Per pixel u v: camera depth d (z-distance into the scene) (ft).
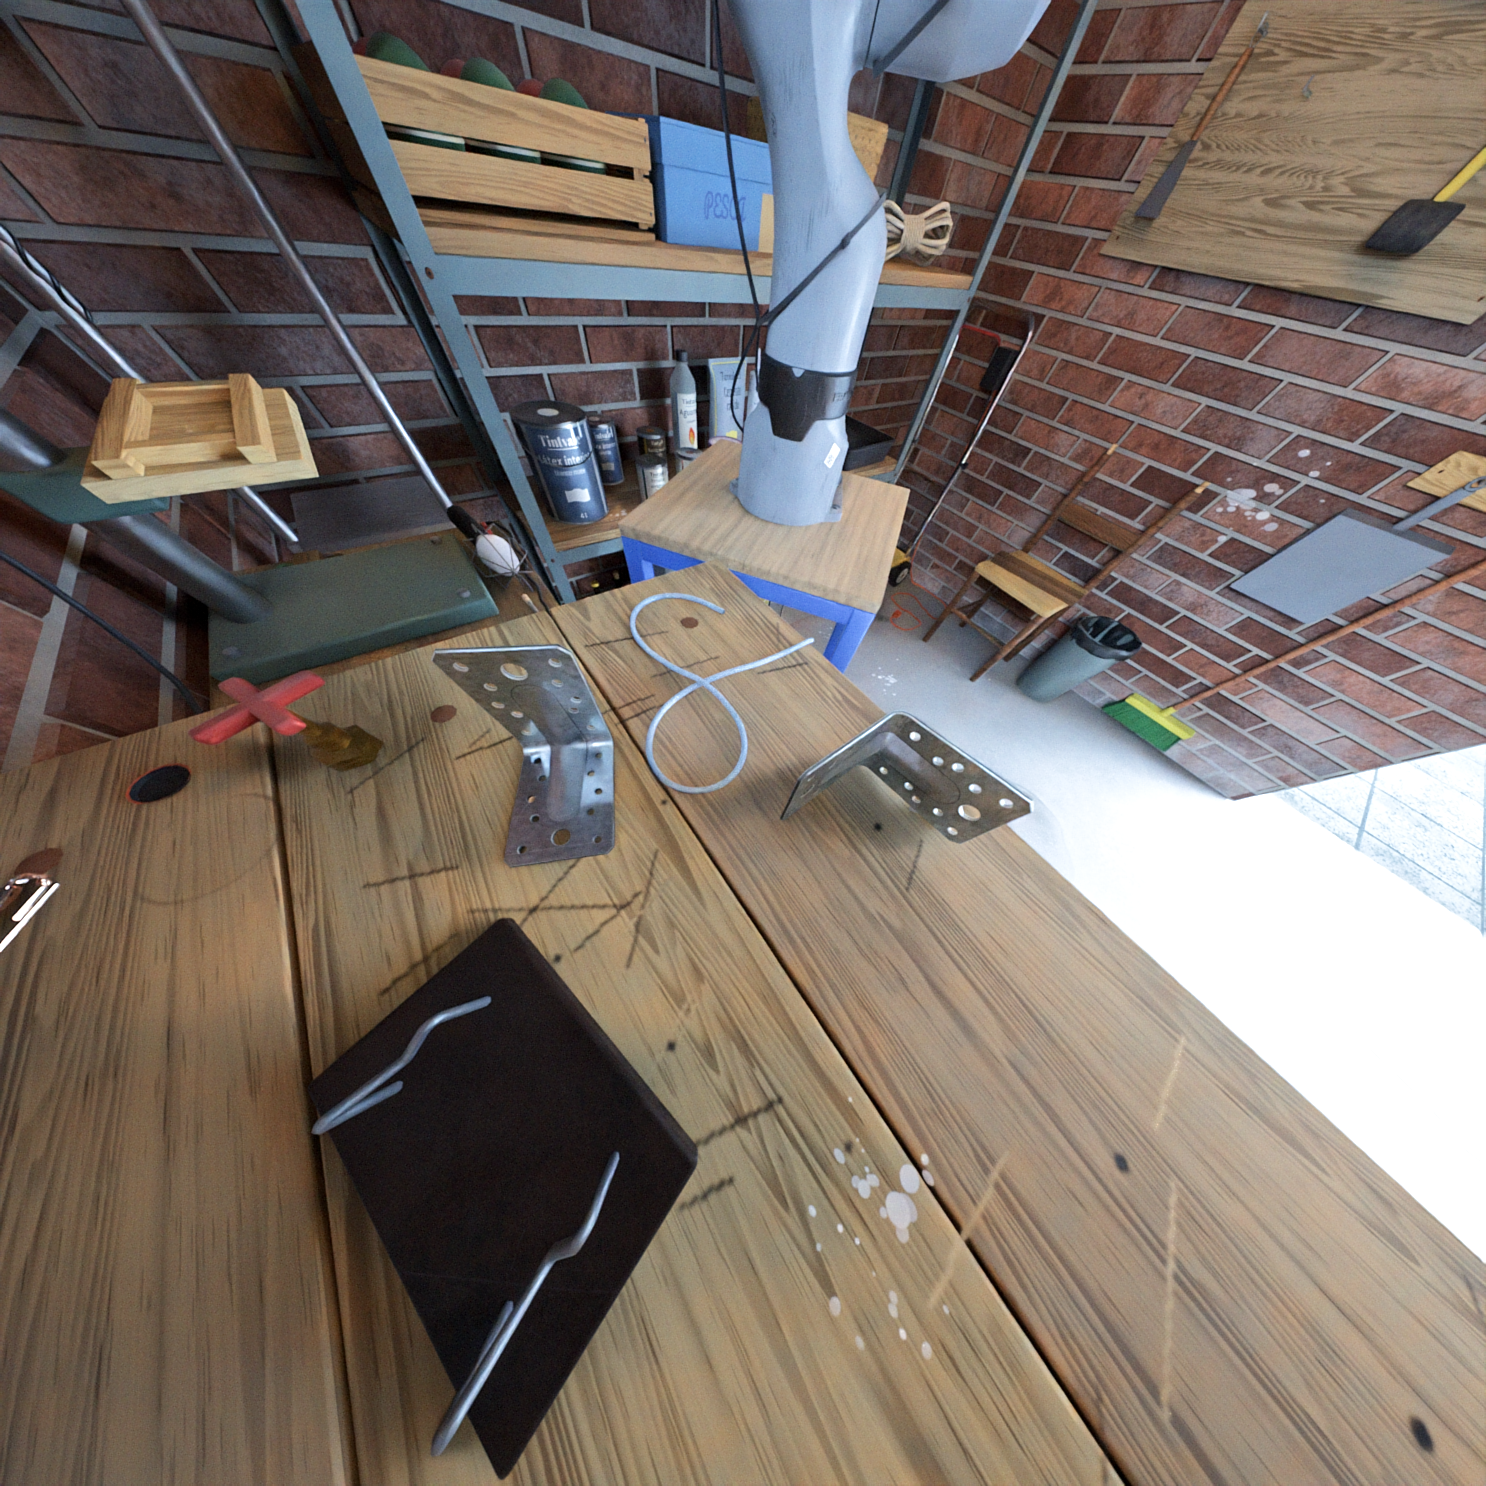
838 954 0.592
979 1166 0.475
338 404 2.234
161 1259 0.376
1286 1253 0.460
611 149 1.580
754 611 1.048
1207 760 4.497
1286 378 2.957
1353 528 2.915
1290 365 2.911
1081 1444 0.372
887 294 2.575
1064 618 4.950
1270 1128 0.527
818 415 1.194
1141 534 4.002
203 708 1.285
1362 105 2.307
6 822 0.574
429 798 0.662
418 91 1.272
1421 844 4.423
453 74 1.504
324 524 2.102
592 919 0.583
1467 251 2.275
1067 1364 0.398
